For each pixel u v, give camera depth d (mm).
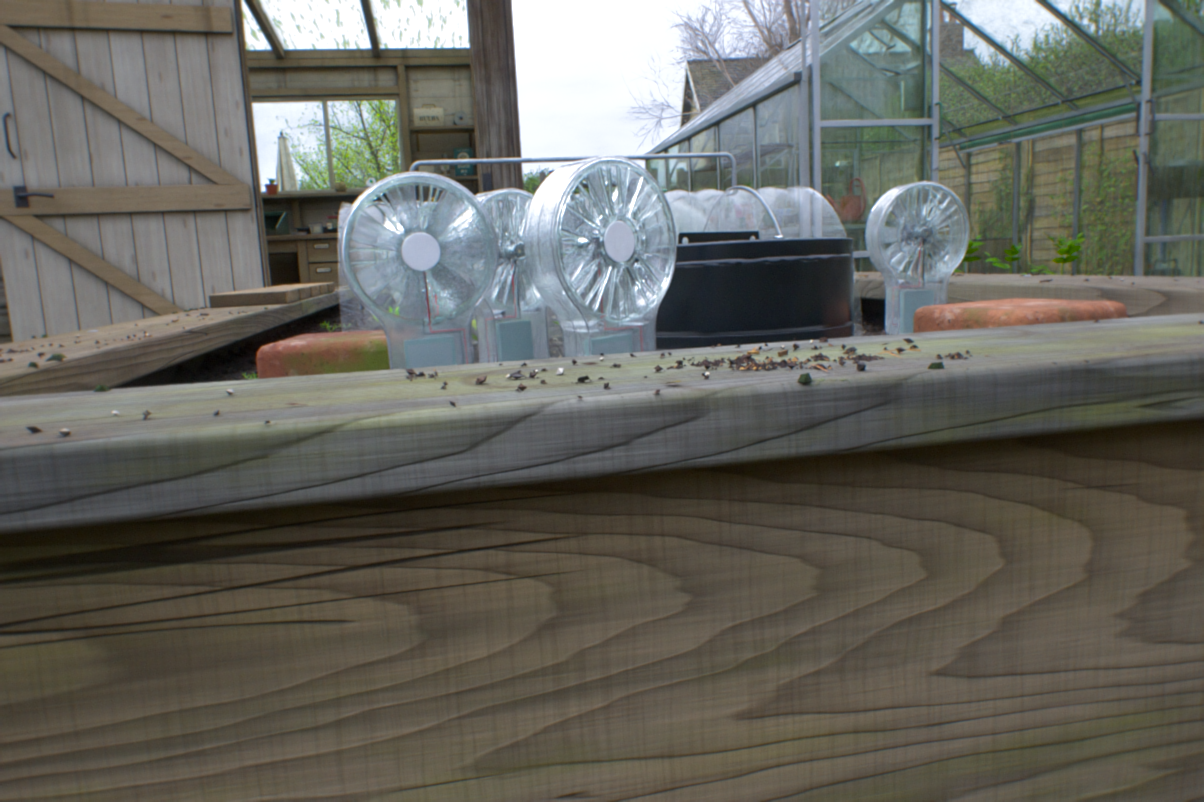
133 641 288
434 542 302
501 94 3766
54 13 3263
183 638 291
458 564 305
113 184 3422
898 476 332
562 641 316
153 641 290
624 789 330
